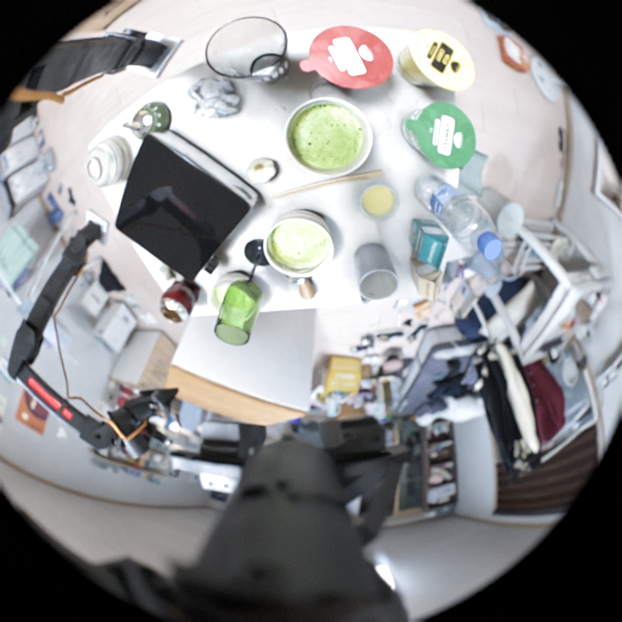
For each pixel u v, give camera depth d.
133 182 0.294
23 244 0.653
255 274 0.531
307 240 0.403
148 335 2.158
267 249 0.394
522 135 0.461
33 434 0.619
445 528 1.161
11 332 0.692
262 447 0.107
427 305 1.454
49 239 1.143
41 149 0.595
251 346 1.184
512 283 1.085
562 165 0.383
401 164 0.308
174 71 0.540
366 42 0.111
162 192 0.313
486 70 0.289
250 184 0.372
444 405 2.236
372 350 2.008
